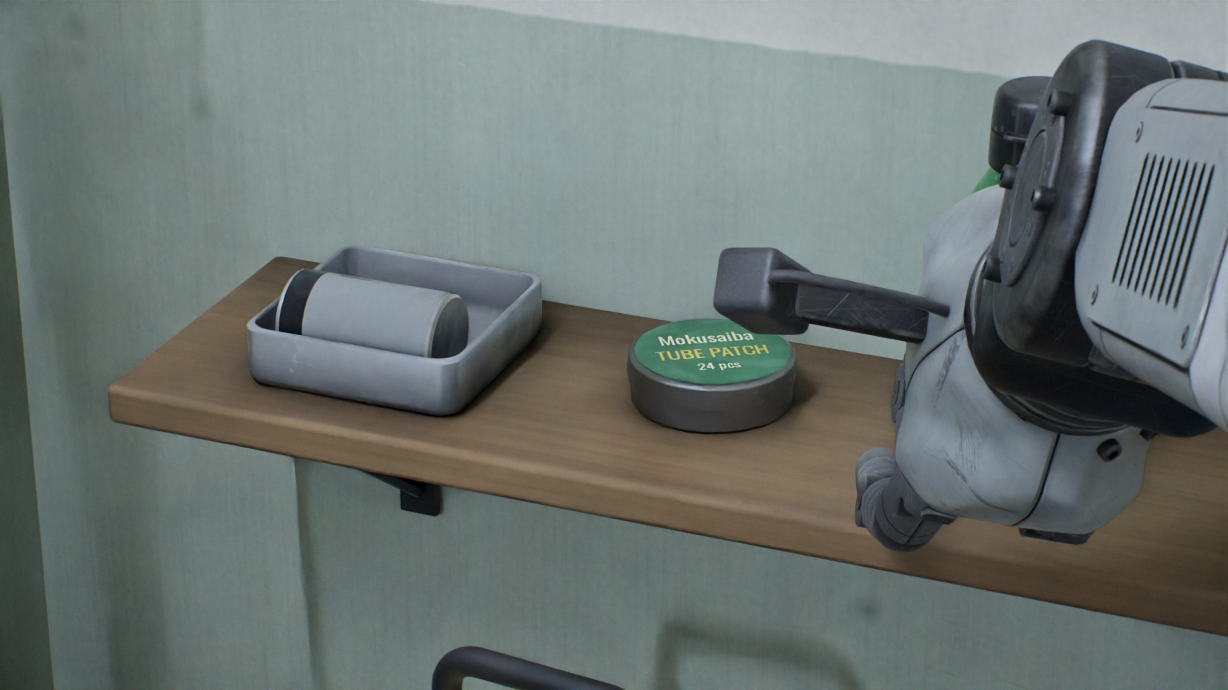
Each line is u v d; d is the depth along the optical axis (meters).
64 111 1.132
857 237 1.026
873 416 0.992
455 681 0.942
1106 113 0.612
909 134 1.003
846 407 0.998
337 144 1.091
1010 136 0.899
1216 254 0.487
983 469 0.755
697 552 1.104
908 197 1.012
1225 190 0.491
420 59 1.063
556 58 1.042
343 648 1.187
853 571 1.081
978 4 0.975
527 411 0.994
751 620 1.107
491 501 1.130
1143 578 0.892
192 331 1.052
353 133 1.087
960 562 0.911
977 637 1.072
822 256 1.034
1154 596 0.890
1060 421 0.724
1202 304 0.487
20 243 1.166
